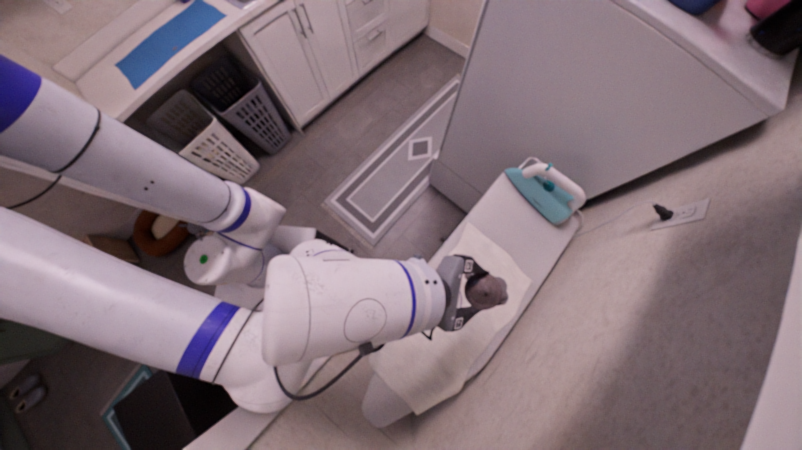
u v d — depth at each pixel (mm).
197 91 1286
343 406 622
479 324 642
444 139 1132
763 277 239
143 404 873
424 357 620
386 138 1783
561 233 710
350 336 172
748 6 356
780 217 256
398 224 1619
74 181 551
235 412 361
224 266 567
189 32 879
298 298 149
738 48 327
